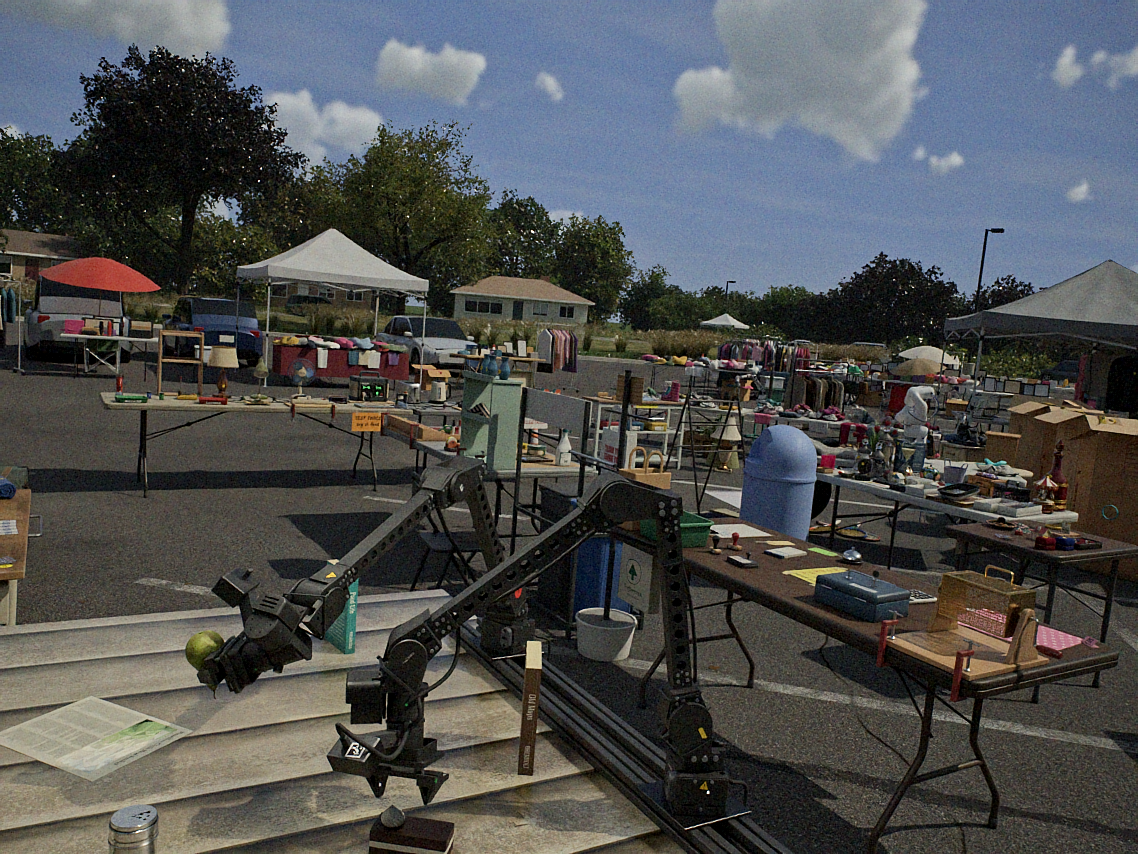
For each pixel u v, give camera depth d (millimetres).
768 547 3703
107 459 8211
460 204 42141
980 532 4391
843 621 2789
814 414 11770
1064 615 5679
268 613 1384
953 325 13979
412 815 1452
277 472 8258
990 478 5556
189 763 1556
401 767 1324
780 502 5565
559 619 4576
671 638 1423
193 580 4955
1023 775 3438
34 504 6345
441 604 2517
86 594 4591
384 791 1517
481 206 45245
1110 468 6814
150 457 8482
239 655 1397
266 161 40735
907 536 7712
